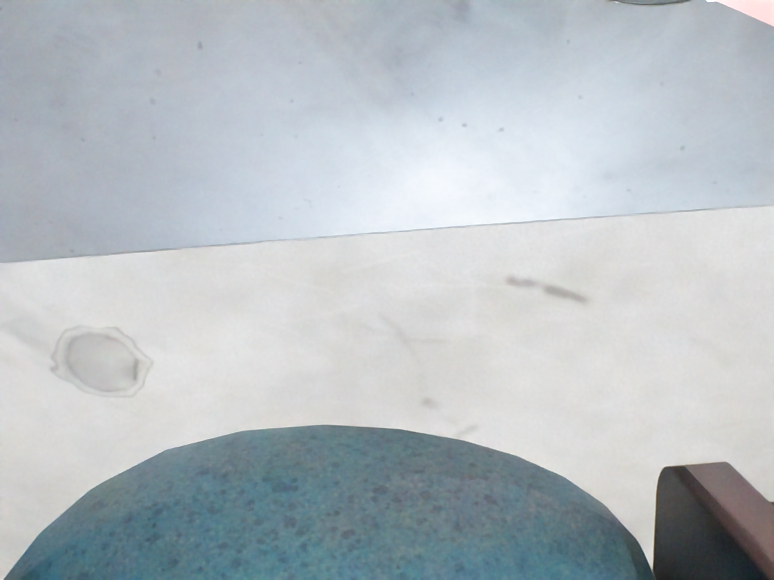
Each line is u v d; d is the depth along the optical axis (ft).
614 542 0.347
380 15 0.730
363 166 0.824
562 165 0.815
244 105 0.788
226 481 0.332
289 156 0.820
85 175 0.840
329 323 3.918
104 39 0.750
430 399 4.199
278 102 0.785
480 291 3.773
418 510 0.323
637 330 3.882
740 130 0.784
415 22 0.733
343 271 3.731
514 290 3.763
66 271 3.783
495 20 0.729
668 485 0.365
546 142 0.801
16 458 4.614
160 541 0.315
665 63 0.747
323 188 0.841
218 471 0.339
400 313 3.866
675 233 3.546
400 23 0.734
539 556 0.324
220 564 0.306
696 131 0.787
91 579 0.313
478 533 0.322
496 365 4.044
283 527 0.314
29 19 0.739
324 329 3.941
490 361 4.030
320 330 3.946
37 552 0.344
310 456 0.344
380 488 0.330
